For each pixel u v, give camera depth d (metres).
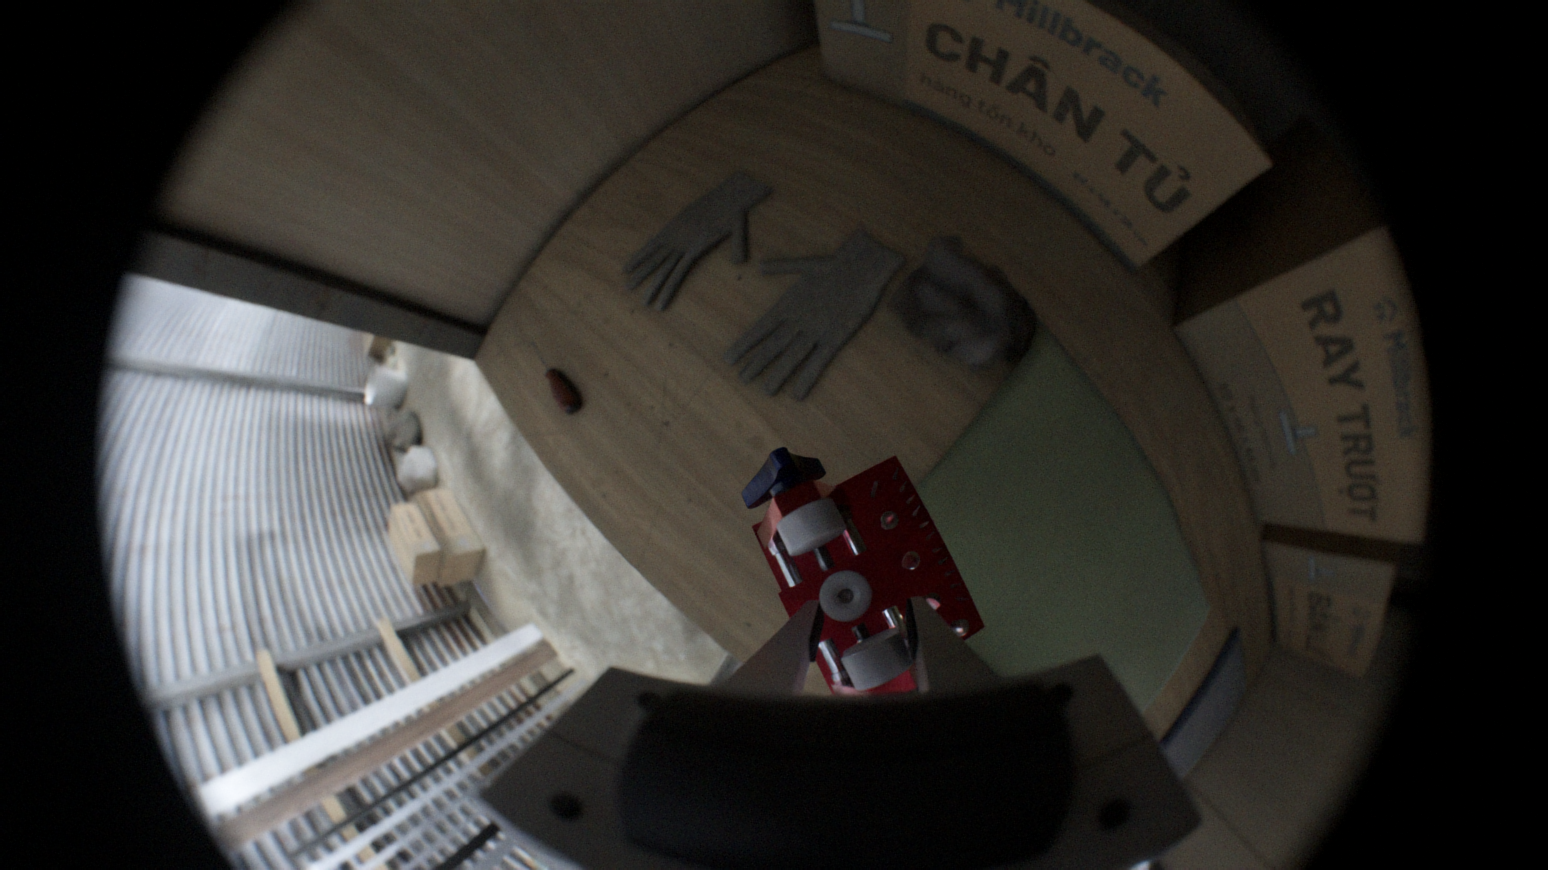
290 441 0.707
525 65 0.172
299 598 0.456
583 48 0.206
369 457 1.431
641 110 0.401
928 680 0.094
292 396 0.780
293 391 0.791
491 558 1.581
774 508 0.159
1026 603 0.362
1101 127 0.155
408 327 0.329
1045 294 0.360
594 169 0.452
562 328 0.464
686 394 0.431
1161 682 0.288
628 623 1.435
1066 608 0.350
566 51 0.193
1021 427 0.366
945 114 0.344
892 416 0.394
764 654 0.121
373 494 1.314
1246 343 0.150
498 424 1.571
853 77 0.366
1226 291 0.153
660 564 0.434
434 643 1.138
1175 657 0.287
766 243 0.418
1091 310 0.346
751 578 0.416
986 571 0.373
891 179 0.392
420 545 1.173
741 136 0.428
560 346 0.464
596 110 0.340
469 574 1.536
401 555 1.133
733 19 0.284
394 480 1.569
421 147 0.158
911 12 0.161
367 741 0.387
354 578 0.880
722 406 0.424
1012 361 0.371
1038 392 0.359
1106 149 0.179
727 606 0.420
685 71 0.367
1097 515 0.345
